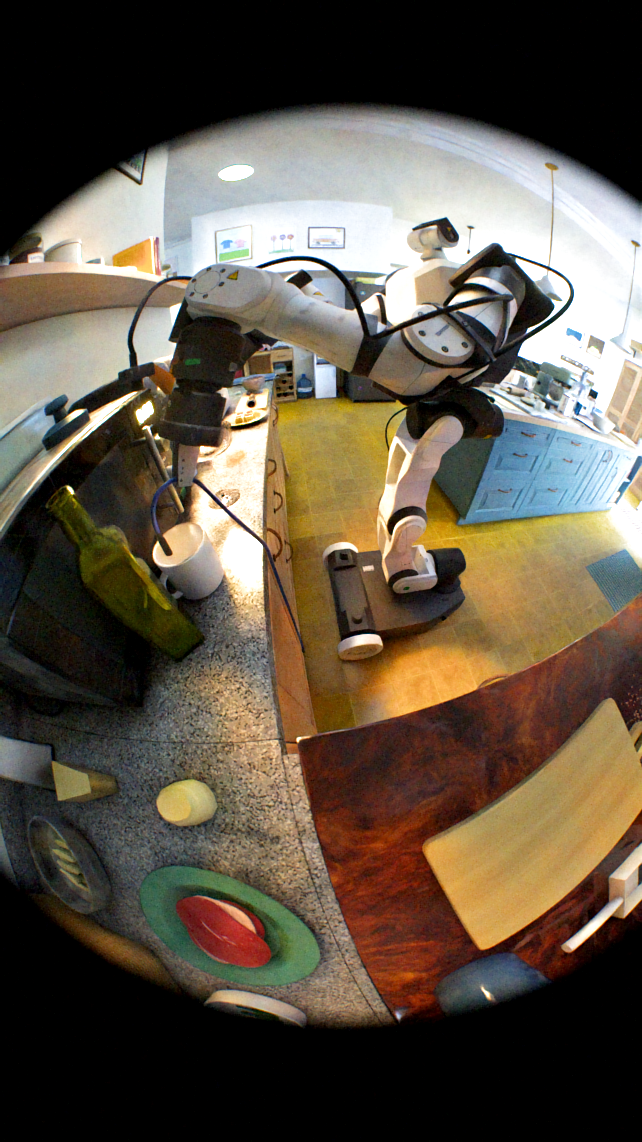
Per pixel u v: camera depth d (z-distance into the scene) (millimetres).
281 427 2833
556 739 240
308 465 2255
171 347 966
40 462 167
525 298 204
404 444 715
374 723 276
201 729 255
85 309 252
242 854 160
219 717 268
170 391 216
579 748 212
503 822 172
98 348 416
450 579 1203
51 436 184
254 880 137
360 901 127
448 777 230
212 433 255
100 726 224
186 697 278
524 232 829
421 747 256
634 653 300
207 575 352
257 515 491
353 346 212
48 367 239
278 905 108
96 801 148
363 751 255
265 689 297
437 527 1789
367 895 133
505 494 1578
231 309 168
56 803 108
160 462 329
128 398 288
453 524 1817
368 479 2126
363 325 189
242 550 435
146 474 346
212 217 798
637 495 2544
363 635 1084
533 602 1413
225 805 199
